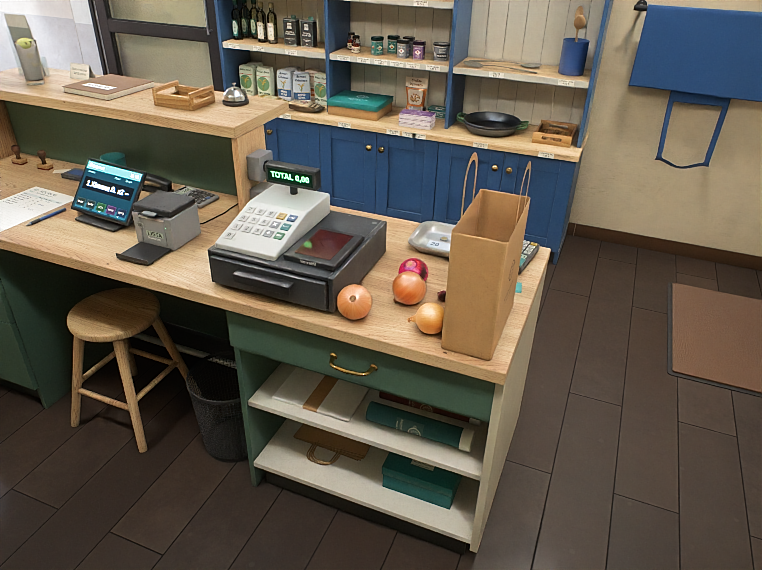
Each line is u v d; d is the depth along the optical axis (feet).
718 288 10.191
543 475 6.733
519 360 5.286
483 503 5.188
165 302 8.283
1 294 6.537
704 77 9.345
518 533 6.098
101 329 6.407
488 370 4.402
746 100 9.596
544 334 8.979
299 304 5.058
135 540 5.940
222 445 6.991
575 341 8.848
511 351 4.578
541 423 7.416
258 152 6.224
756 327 9.166
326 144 11.286
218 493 6.434
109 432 7.140
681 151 10.312
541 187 10.139
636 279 10.386
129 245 5.865
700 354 8.573
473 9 10.445
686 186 10.548
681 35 9.208
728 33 8.960
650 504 6.432
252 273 4.979
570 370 8.286
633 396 7.866
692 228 10.846
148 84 6.959
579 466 6.853
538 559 5.858
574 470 6.802
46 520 6.110
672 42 9.297
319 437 6.542
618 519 6.264
